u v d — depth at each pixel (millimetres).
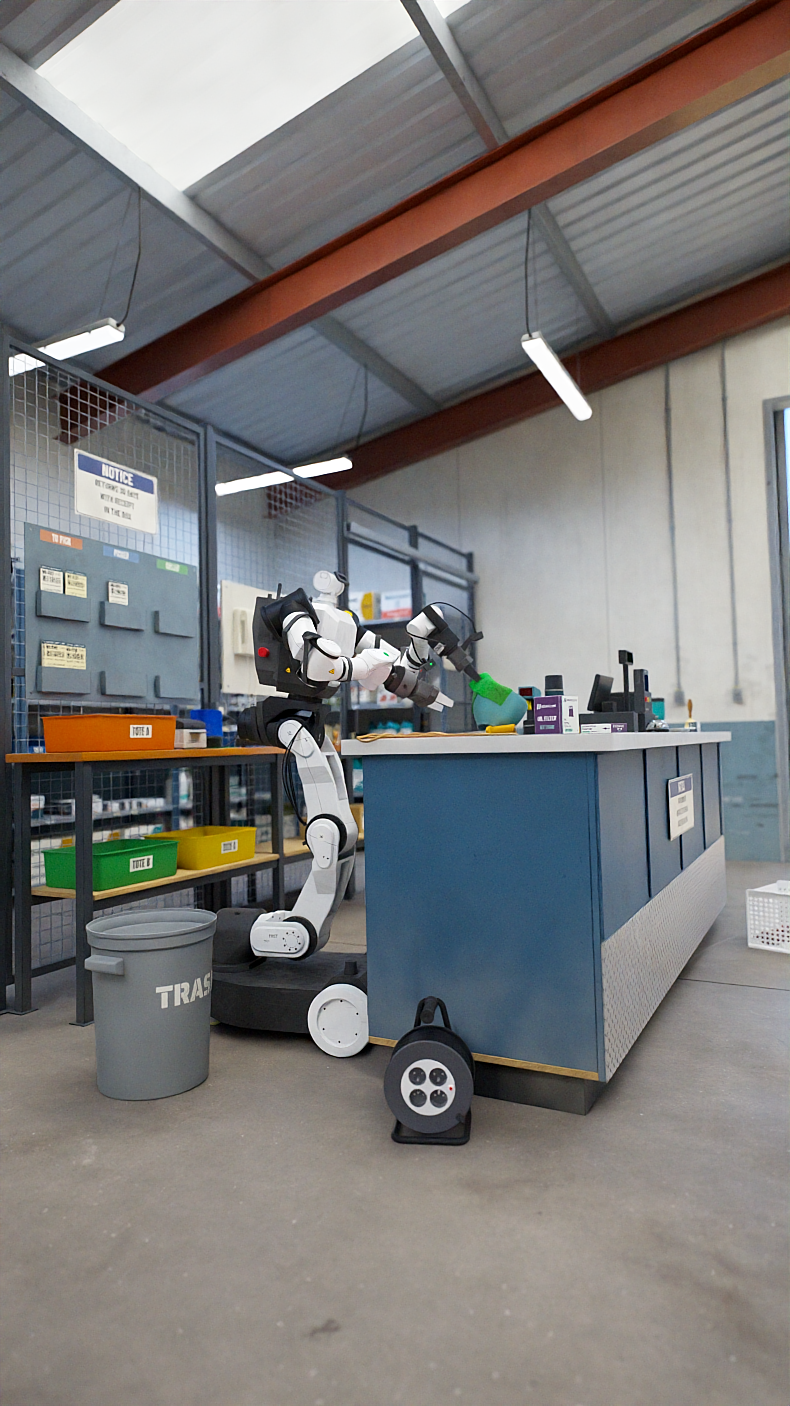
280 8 3585
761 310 6047
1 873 3008
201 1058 2305
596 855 2030
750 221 5627
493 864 2151
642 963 2392
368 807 2323
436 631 2777
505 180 4411
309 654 2423
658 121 4001
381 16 3705
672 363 6432
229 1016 2666
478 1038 2156
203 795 4008
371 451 7500
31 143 4026
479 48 3969
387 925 2286
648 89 4084
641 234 5566
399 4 3667
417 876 2249
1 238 4573
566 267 5485
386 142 4392
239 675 4241
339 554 5194
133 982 2205
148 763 3145
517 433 6991
